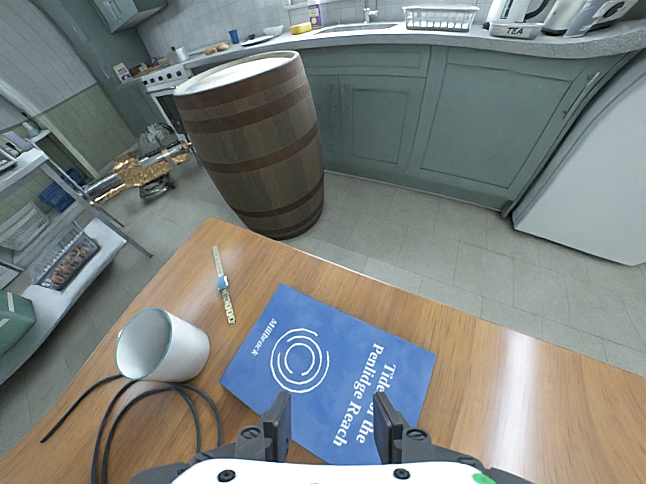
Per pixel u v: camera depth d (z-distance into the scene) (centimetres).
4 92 133.9
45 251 113.5
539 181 89.0
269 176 88.8
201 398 24.2
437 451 7.0
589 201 72.3
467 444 17.4
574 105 58.1
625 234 71.6
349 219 134.8
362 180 155.9
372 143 125.0
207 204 169.1
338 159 146.5
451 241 113.2
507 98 73.4
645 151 53.2
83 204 97.3
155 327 26.2
